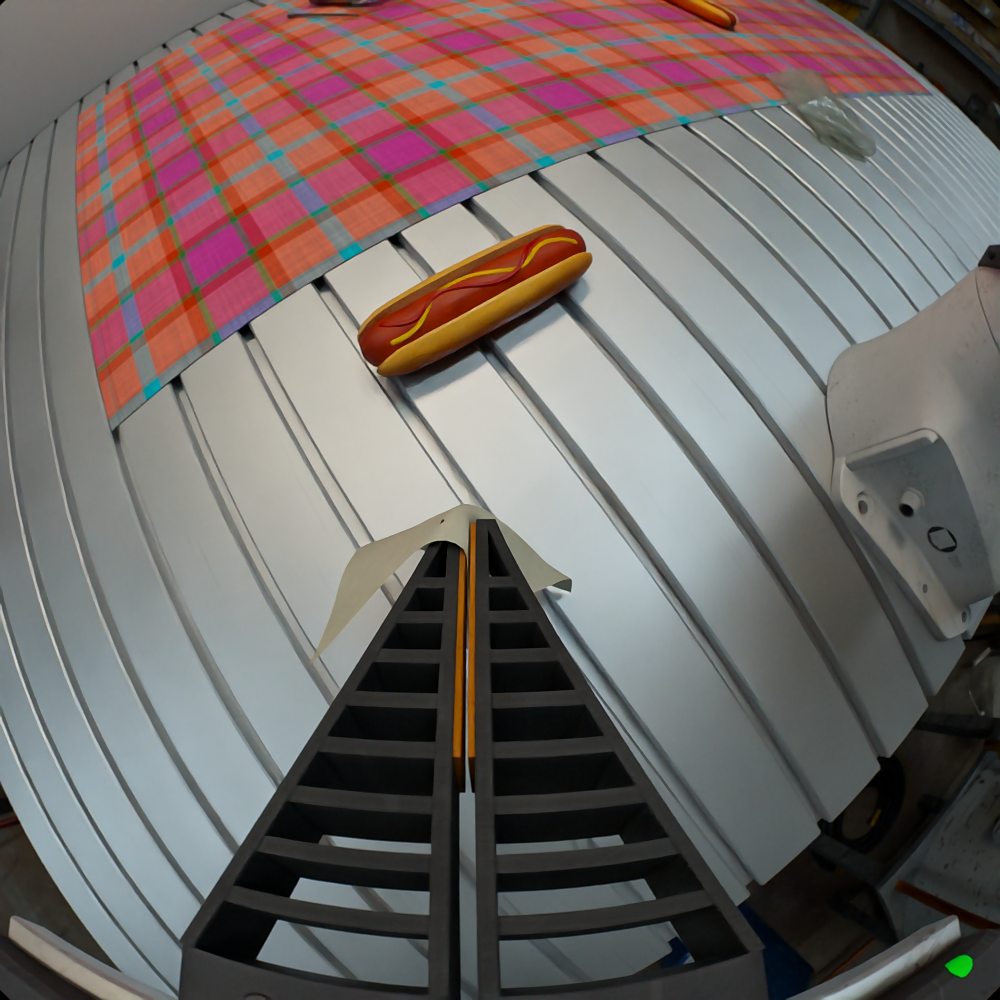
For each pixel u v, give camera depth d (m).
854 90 0.416
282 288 0.298
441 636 0.081
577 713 0.072
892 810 0.892
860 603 0.253
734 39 0.421
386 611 0.252
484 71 0.366
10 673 0.231
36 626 0.241
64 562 0.253
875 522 0.255
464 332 0.262
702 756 0.234
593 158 0.343
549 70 0.368
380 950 0.202
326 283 0.309
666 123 0.348
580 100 0.353
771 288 0.304
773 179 0.337
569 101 0.352
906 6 1.208
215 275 0.303
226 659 0.244
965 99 1.619
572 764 0.065
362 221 0.312
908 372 0.209
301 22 0.422
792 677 0.243
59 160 0.376
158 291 0.301
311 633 0.249
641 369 0.286
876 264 0.319
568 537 0.262
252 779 0.228
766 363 0.289
